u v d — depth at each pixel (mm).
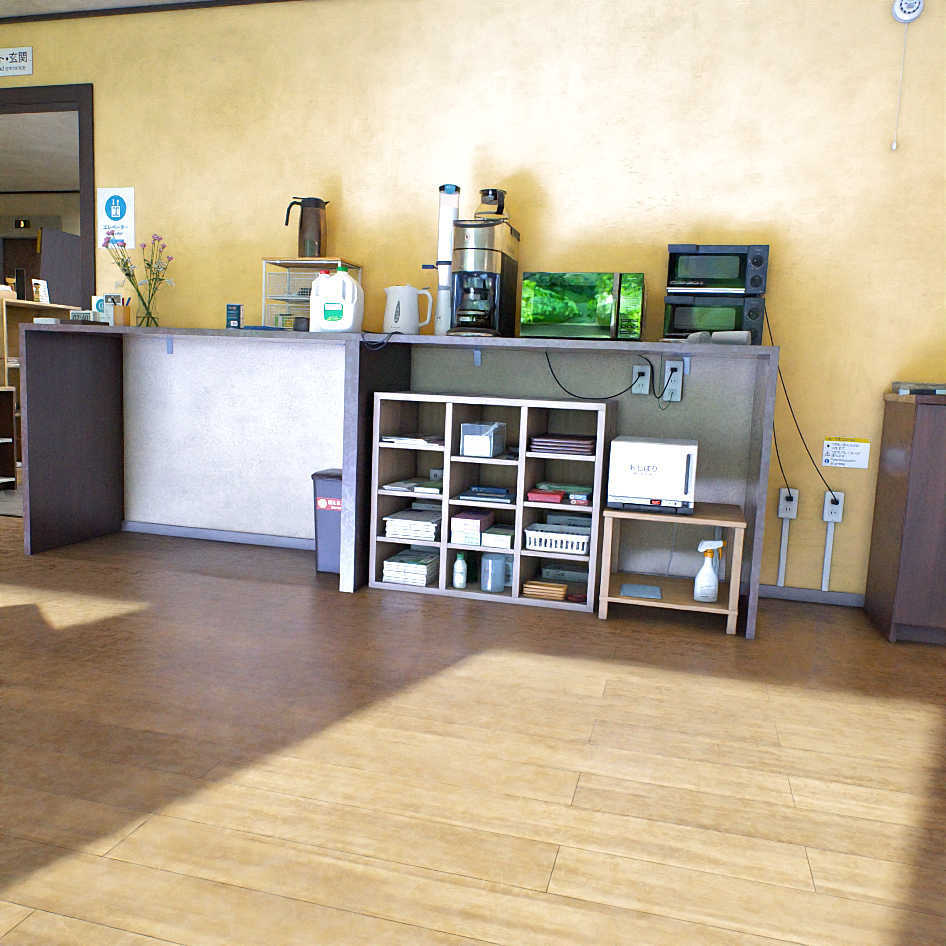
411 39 3553
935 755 1992
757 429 3018
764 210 3264
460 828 1585
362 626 2802
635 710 2187
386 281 3700
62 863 1423
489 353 3614
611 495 2974
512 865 1472
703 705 2241
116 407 4076
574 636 2791
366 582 3353
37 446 3599
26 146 6521
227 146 3828
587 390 3521
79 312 3718
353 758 1851
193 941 1245
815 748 2003
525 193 3498
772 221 3261
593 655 2608
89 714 2021
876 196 3156
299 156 3742
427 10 3522
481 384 3638
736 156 3269
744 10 3205
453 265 3160
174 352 4018
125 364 4097
